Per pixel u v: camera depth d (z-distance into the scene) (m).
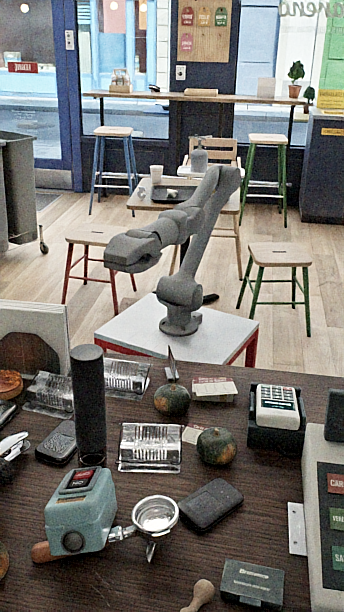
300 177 5.468
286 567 0.806
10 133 4.084
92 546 0.757
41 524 0.866
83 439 0.880
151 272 4.025
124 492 0.929
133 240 1.174
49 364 1.204
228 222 5.085
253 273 4.045
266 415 1.007
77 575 0.788
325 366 2.952
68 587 0.771
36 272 3.983
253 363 1.577
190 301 1.411
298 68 4.877
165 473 0.970
